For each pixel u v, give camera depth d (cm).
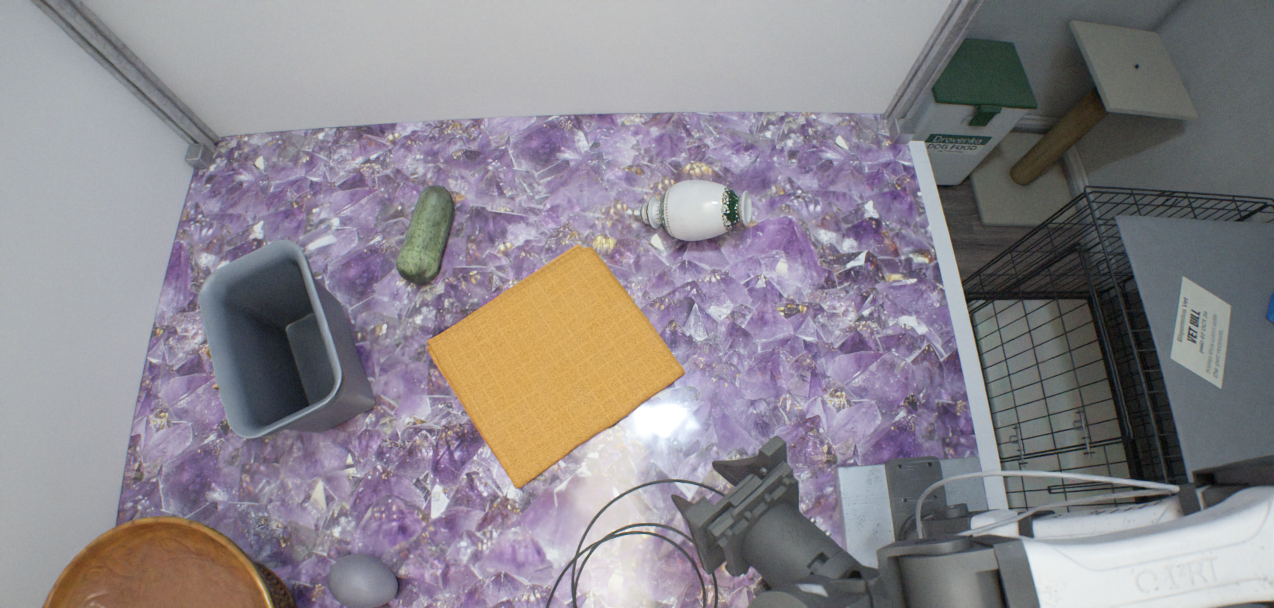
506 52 70.6
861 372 71.4
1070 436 146.7
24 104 51.1
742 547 41.0
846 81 78.1
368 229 76.4
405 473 66.0
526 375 68.9
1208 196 127.7
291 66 69.4
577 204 78.3
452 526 64.2
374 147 80.8
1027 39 147.2
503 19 65.5
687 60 73.6
